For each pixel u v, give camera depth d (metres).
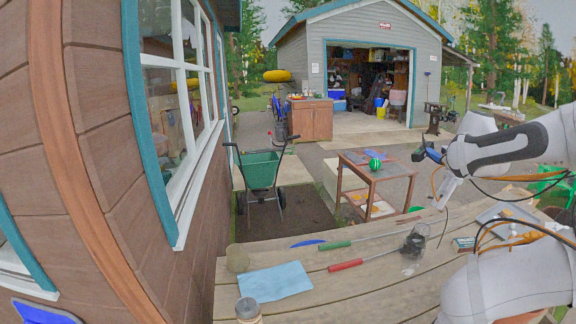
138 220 0.443
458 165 0.401
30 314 0.377
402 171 1.681
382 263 0.756
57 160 0.281
